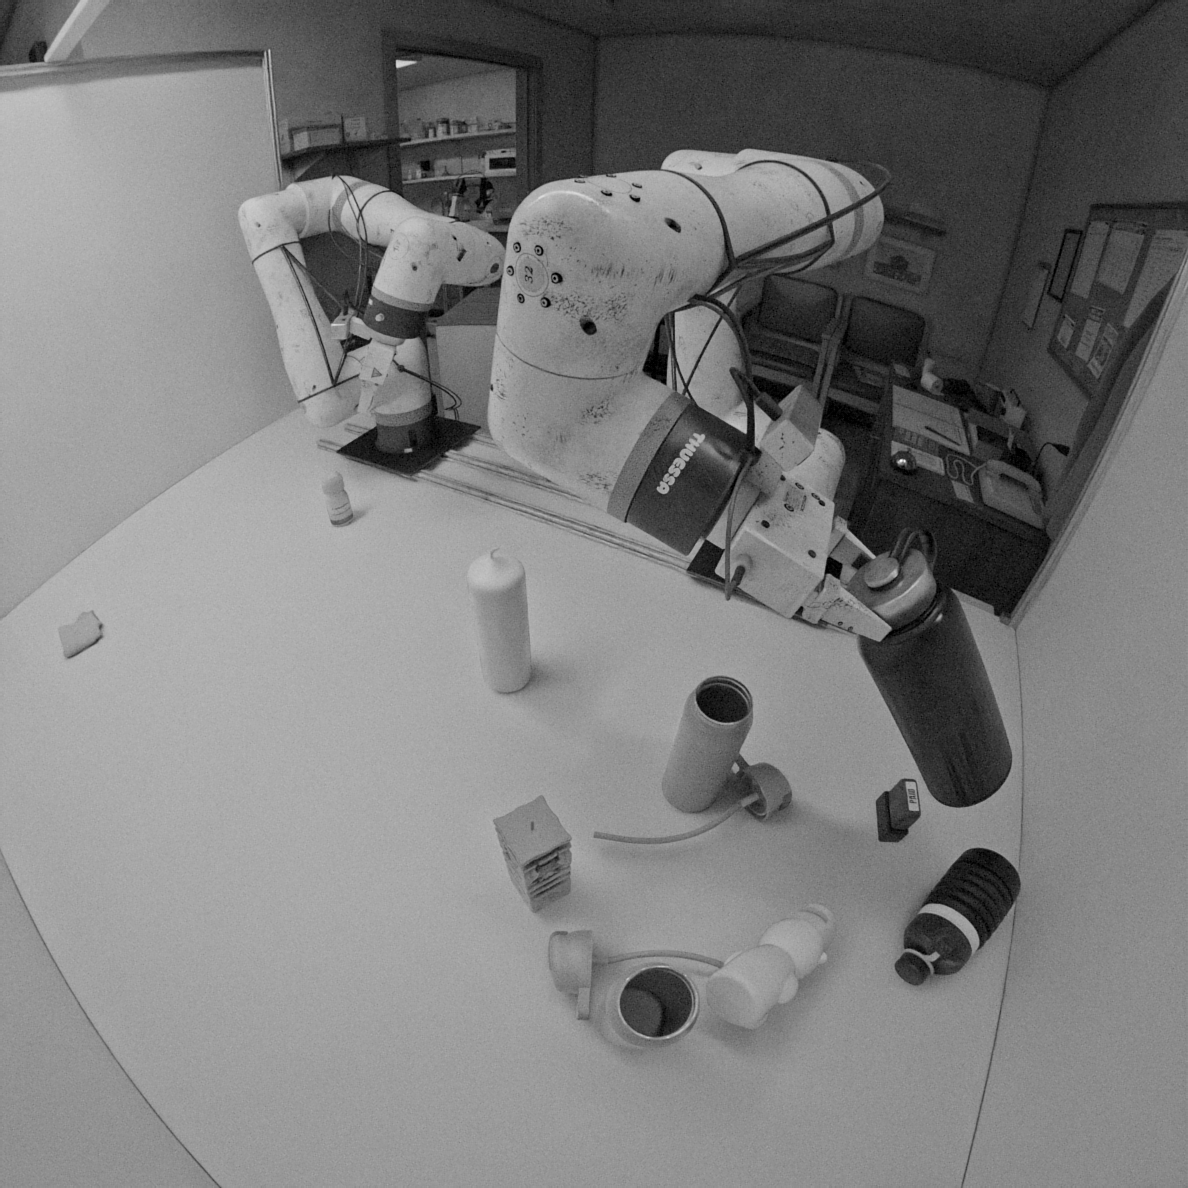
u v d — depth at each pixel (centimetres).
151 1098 31.7
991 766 36.9
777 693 76.9
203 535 102.7
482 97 355.7
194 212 90.7
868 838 59.6
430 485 114.6
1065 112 125.5
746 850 59.8
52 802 55.3
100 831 54.0
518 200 276.0
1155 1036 19.9
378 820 61.7
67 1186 16.0
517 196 274.5
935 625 33.6
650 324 31.3
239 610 86.8
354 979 46.9
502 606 65.1
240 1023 40.7
